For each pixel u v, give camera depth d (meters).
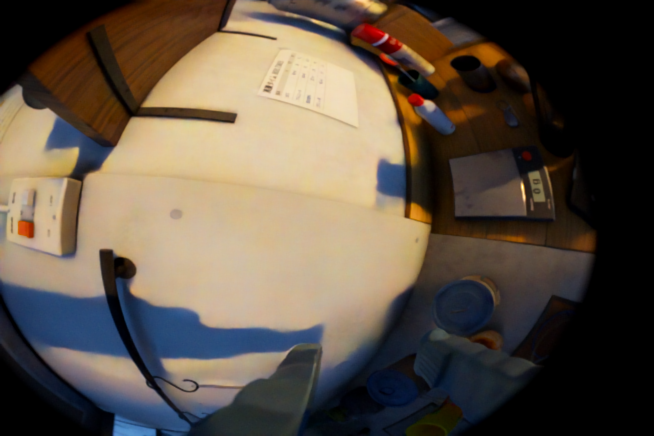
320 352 0.080
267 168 0.182
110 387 0.106
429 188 0.263
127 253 0.136
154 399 0.137
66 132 0.093
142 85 0.099
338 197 0.212
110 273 0.102
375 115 0.226
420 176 0.250
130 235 0.136
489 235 0.159
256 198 0.170
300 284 0.195
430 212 0.268
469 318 0.116
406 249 0.252
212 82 0.145
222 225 0.163
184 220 0.152
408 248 0.254
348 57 0.202
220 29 0.104
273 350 0.197
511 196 0.109
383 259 0.235
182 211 0.150
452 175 0.211
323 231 0.196
